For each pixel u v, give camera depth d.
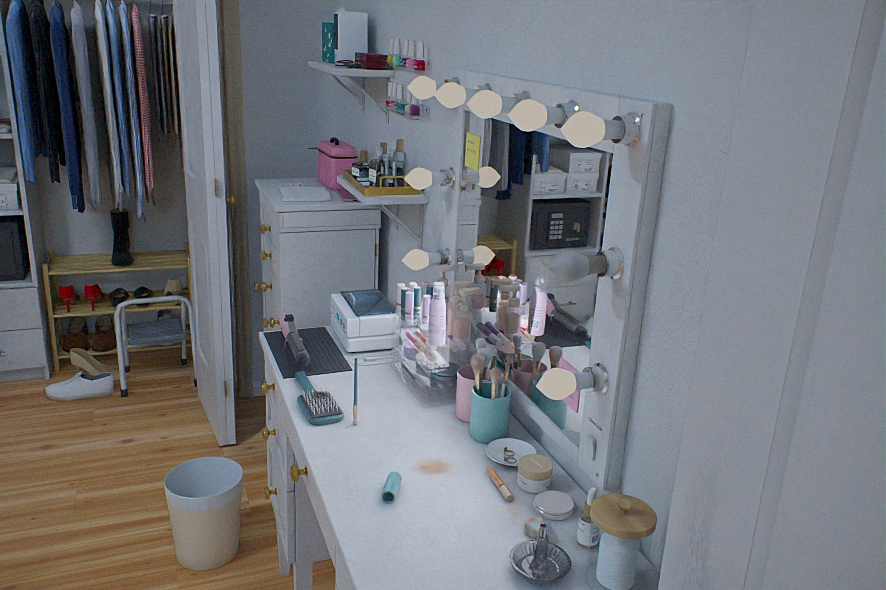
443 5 1.916
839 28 0.648
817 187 0.680
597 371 1.259
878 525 0.671
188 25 2.579
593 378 1.251
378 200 2.064
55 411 3.136
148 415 3.137
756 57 0.720
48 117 2.906
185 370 3.547
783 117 0.702
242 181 3.018
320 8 2.935
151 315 3.847
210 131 2.548
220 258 2.691
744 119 0.739
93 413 3.133
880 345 0.650
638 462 1.257
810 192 0.687
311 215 2.361
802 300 0.707
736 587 0.816
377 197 2.067
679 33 1.090
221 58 2.947
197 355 3.181
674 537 0.889
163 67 3.280
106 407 3.185
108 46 3.235
